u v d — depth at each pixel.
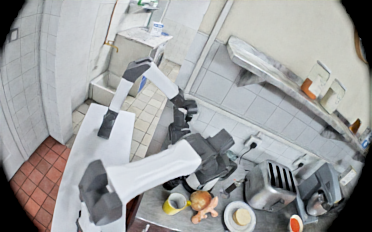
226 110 0.925
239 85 0.795
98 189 0.262
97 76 2.234
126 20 2.233
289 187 0.731
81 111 1.976
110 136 0.848
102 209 0.208
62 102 1.256
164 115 1.016
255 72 0.510
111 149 0.788
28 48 0.789
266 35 0.681
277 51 0.707
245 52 0.669
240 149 1.056
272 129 0.934
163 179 0.300
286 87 0.511
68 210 0.451
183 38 4.160
